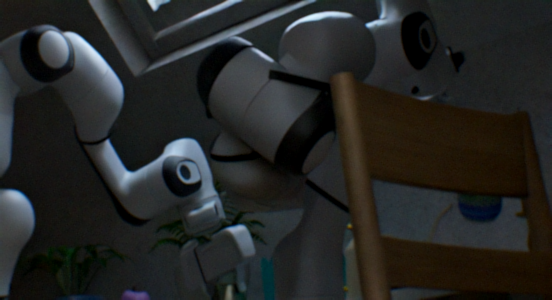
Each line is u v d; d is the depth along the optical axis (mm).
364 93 1480
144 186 2767
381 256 1396
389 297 1384
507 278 1584
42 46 2535
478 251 1561
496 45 2742
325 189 2117
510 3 2681
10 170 3980
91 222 3745
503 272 1582
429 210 2822
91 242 3733
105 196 3710
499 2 2695
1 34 3684
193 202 2814
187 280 2870
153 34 3464
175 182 2745
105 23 3428
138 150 3591
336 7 2946
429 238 2545
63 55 2558
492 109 2729
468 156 1612
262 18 3141
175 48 3428
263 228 3205
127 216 2800
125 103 3526
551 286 1626
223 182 1930
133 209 2789
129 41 3467
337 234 2130
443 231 2787
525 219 2637
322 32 1882
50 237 3889
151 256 3521
